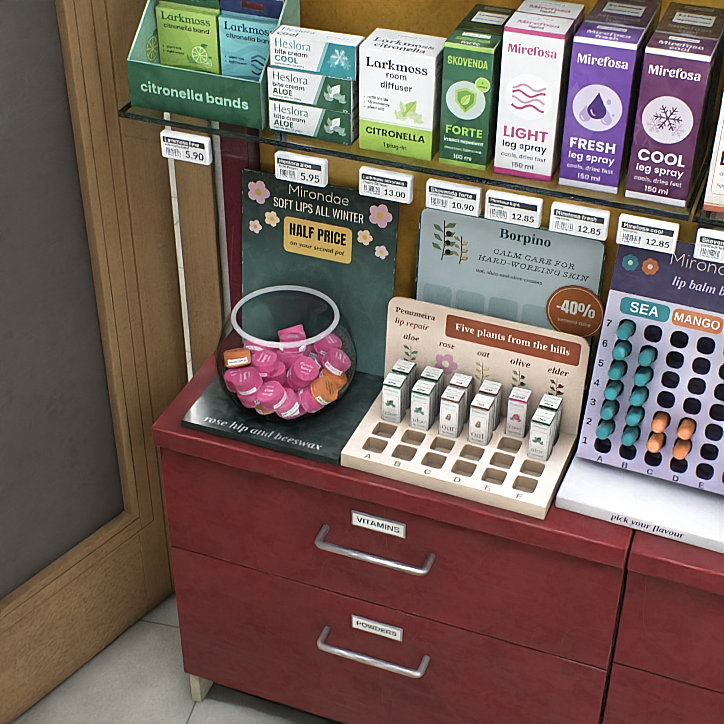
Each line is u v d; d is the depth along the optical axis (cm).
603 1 149.2
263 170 194.1
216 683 230.1
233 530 196.4
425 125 153.5
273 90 158.6
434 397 183.9
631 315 170.9
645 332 171.3
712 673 177.0
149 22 166.9
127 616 238.1
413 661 197.9
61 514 215.3
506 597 183.3
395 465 178.2
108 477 221.5
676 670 179.1
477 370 184.9
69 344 201.9
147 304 210.4
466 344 183.6
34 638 219.0
